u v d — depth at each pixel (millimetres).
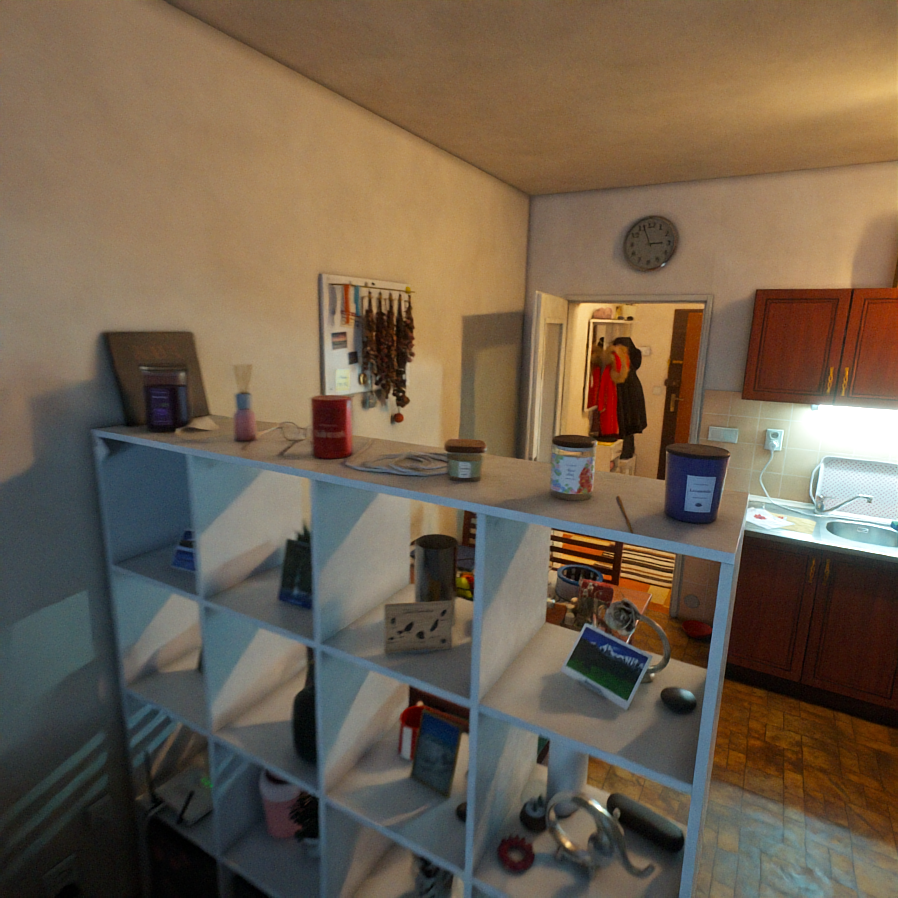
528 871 1110
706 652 3300
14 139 1276
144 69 1497
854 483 3073
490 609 1011
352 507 1230
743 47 1691
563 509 924
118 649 1607
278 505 1546
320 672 1209
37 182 1322
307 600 1335
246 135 1787
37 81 1300
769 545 2824
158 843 1719
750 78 1896
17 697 1424
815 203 2962
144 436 1401
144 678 1667
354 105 2184
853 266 2930
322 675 1214
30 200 1315
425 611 1177
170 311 1640
